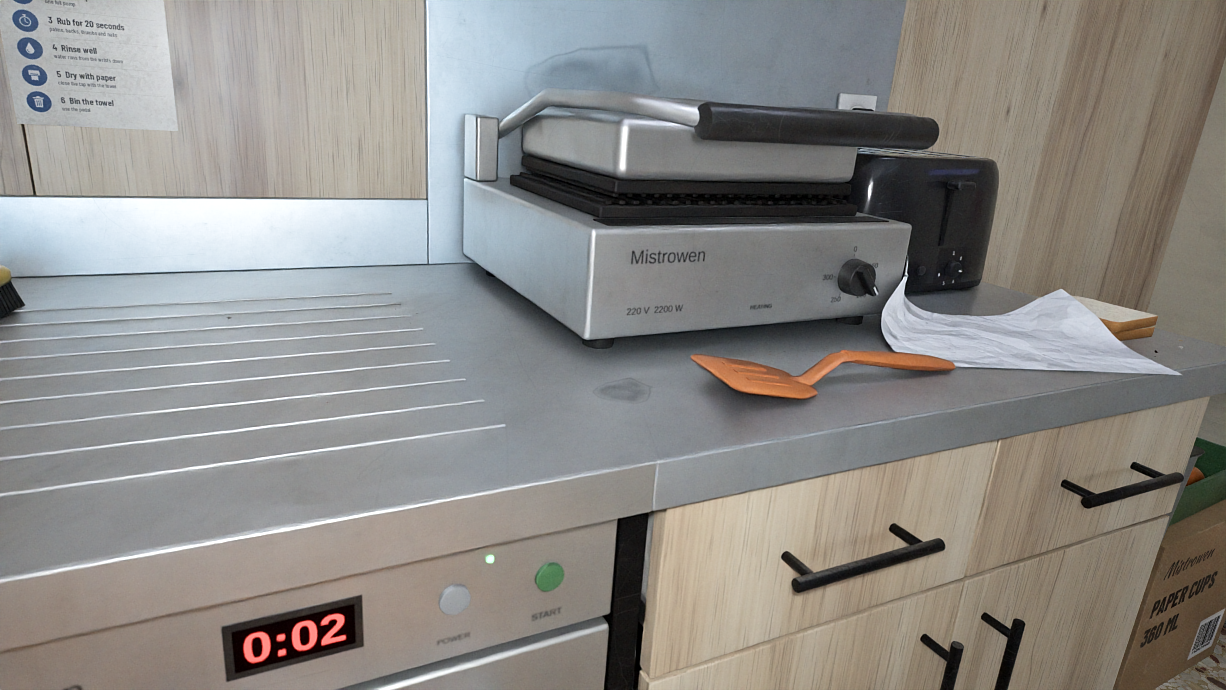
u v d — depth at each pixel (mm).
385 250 1026
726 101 1196
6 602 369
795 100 1256
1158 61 1681
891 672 791
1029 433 771
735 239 758
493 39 1006
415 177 1030
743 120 637
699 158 770
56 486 443
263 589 426
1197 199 1861
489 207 928
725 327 790
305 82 935
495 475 493
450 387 632
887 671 787
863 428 617
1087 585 930
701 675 655
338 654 493
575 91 759
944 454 717
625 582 608
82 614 386
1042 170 1619
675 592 609
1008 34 1451
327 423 550
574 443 547
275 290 878
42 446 490
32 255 852
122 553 389
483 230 956
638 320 735
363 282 940
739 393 665
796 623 693
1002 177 1568
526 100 1051
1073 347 875
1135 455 885
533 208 803
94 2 820
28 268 854
